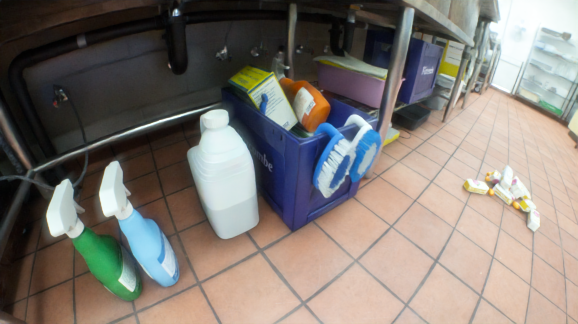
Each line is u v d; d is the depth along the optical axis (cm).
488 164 85.0
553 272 34.8
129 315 30.4
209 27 71.3
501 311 30.8
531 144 118.2
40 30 25.5
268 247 48.9
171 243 46.7
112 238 32.6
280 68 66.8
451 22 54.0
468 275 40.5
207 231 51.1
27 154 35.2
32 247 34.5
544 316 26.0
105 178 25.4
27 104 32.6
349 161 41.0
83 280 33.1
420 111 123.7
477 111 165.3
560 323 23.0
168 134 83.0
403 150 88.9
